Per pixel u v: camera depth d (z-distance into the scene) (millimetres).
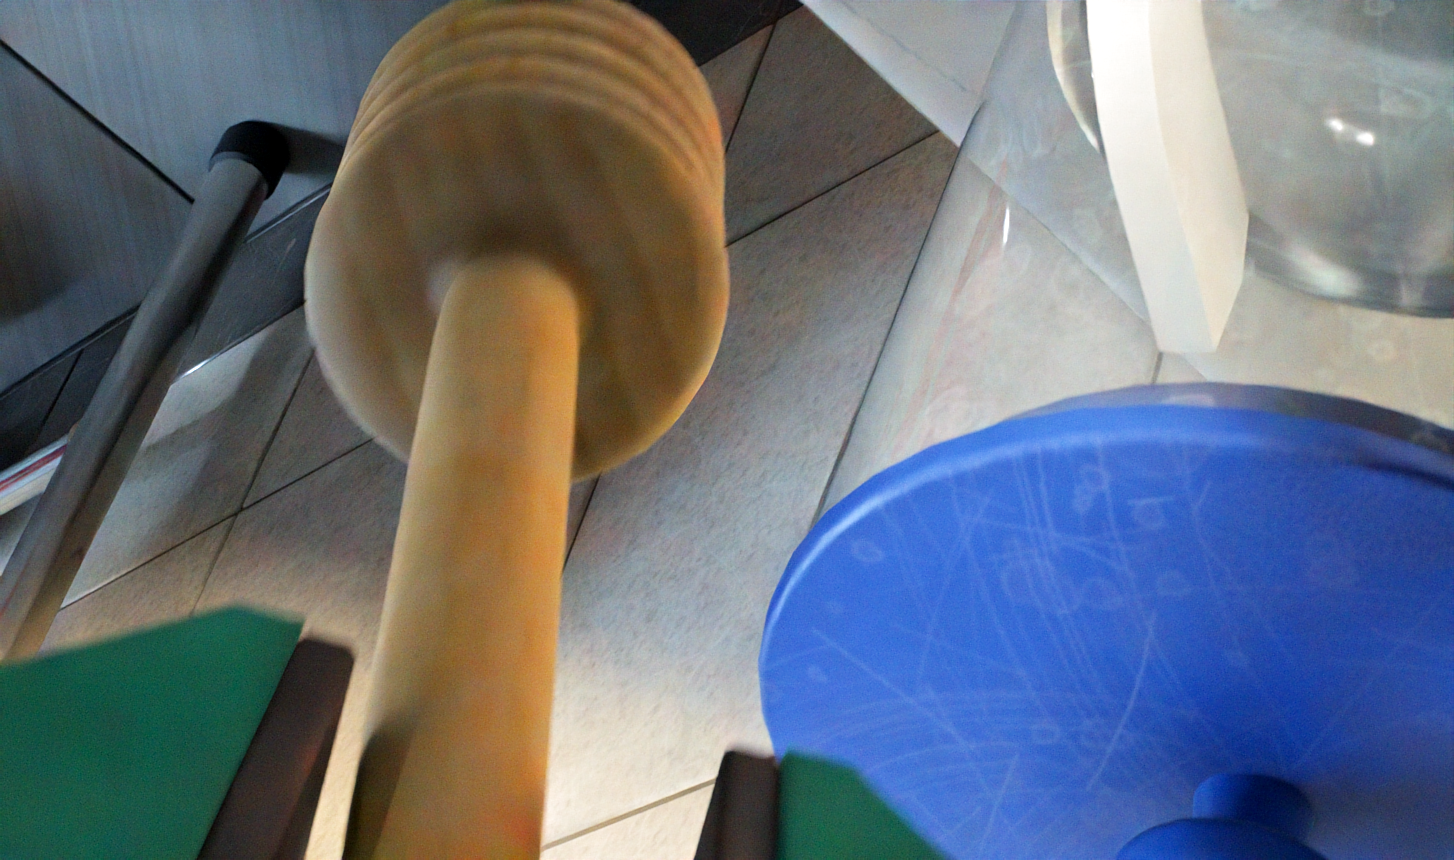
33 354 1995
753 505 1224
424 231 168
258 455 1638
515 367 151
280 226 1840
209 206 1759
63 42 1790
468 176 167
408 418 171
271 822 102
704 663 1177
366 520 1485
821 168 1366
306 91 1769
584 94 172
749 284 1346
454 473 139
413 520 136
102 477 1651
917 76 599
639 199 167
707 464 1273
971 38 589
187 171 1840
